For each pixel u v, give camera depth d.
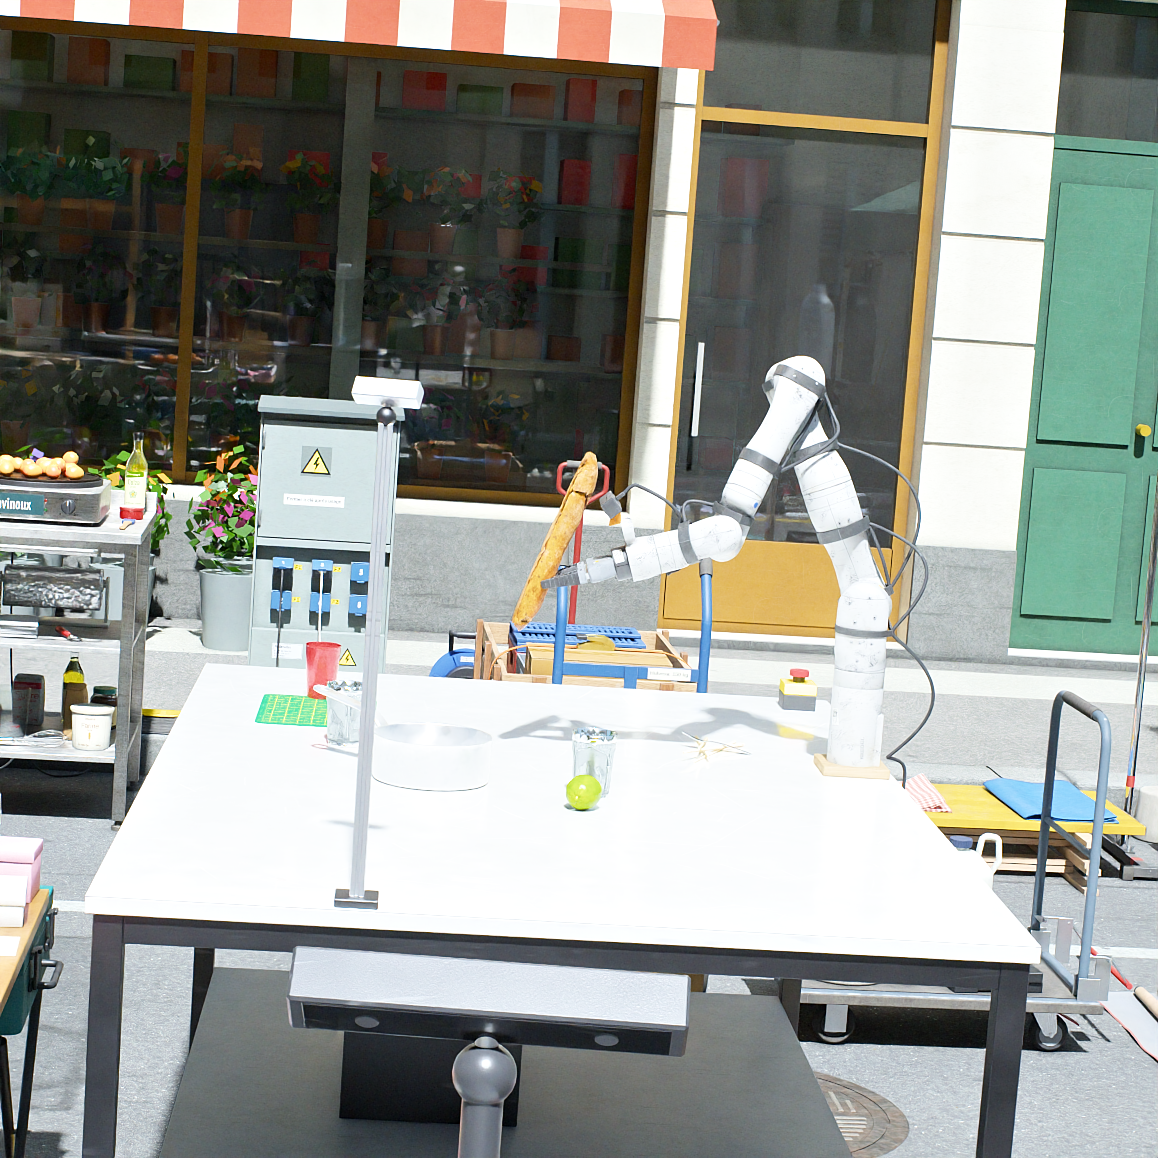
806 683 5.243
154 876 3.532
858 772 4.572
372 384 3.376
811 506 4.576
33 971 4.232
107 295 11.100
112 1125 3.458
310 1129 4.425
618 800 4.243
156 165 11.051
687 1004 1.077
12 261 11.032
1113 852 8.057
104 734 7.522
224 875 3.565
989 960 3.492
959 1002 5.847
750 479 4.511
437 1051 4.486
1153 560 7.879
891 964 3.495
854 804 4.346
